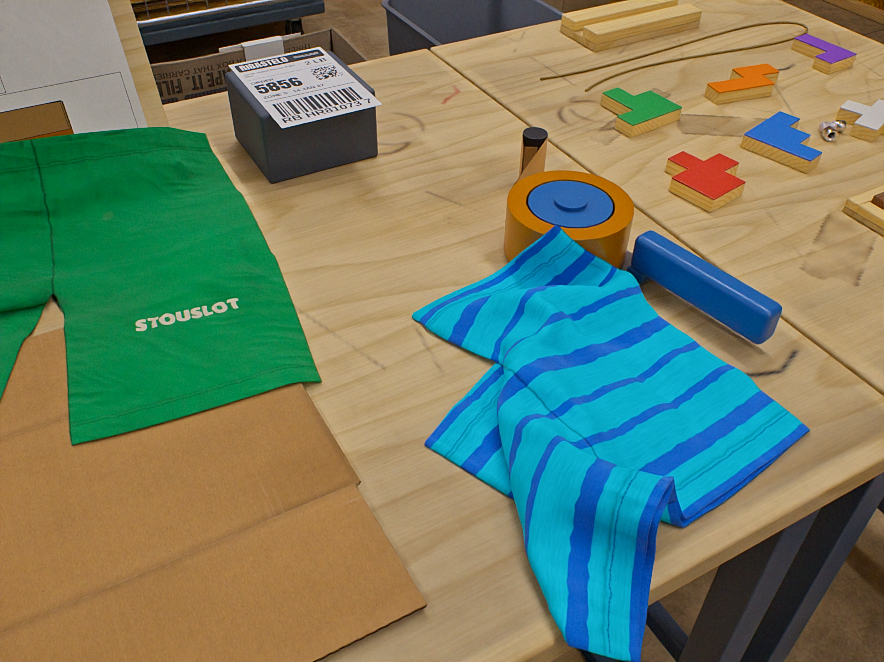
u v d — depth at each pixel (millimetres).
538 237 669
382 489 538
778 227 771
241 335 634
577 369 598
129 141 788
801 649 1259
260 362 612
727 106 956
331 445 556
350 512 515
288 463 544
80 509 514
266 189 809
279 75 828
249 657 444
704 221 777
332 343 643
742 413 587
